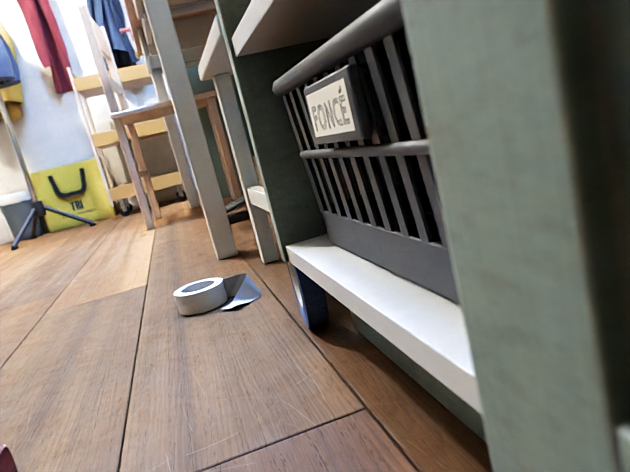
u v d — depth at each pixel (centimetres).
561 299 11.1
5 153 318.9
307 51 54.1
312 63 34.9
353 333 59.9
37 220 294.8
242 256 116.4
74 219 319.1
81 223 320.4
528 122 10.5
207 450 43.6
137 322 85.3
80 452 48.4
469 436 37.2
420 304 30.8
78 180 316.5
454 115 13.0
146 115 214.0
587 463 11.9
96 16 308.8
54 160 326.4
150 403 54.8
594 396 11.0
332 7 40.6
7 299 133.9
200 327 75.1
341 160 39.2
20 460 49.6
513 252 12.3
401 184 54.9
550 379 12.3
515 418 14.4
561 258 10.8
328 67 33.8
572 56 9.4
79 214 319.4
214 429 46.6
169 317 83.7
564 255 10.6
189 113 111.8
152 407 53.8
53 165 326.6
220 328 72.6
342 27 50.4
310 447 40.5
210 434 45.9
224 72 96.2
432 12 12.7
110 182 319.3
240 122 98.6
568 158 9.8
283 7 36.7
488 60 11.2
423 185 55.5
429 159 26.4
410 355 28.4
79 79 282.3
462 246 14.5
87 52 323.4
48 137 323.8
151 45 197.8
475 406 22.4
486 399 15.8
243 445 43.0
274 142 54.4
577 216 10.0
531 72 10.1
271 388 51.6
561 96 9.5
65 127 325.6
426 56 13.5
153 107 200.0
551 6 9.2
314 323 61.8
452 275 28.3
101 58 194.9
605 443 11.1
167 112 223.3
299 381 51.6
